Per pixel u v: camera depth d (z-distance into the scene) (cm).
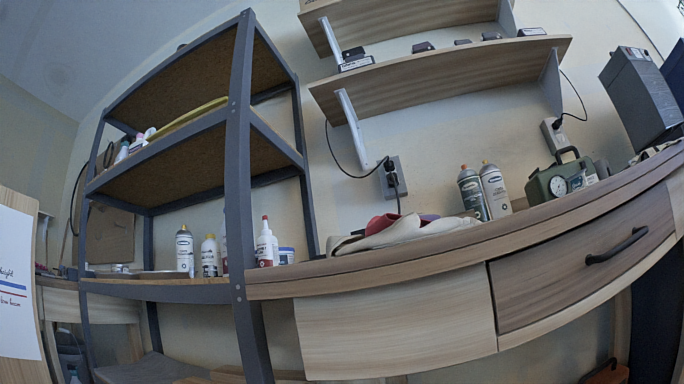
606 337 40.7
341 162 88.7
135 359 81.5
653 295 28.2
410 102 84.8
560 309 20.5
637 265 16.8
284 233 87.1
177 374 67.4
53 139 169.5
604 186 19.4
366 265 26.0
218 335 82.3
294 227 86.7
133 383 49.9
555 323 20.3
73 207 155.7
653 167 16.0
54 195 165.9
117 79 182.3
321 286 26.6
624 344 31.4
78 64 142.9
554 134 64.6
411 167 81.3
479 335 23.3
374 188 82.7
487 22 89.0
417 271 24.3
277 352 74.8
